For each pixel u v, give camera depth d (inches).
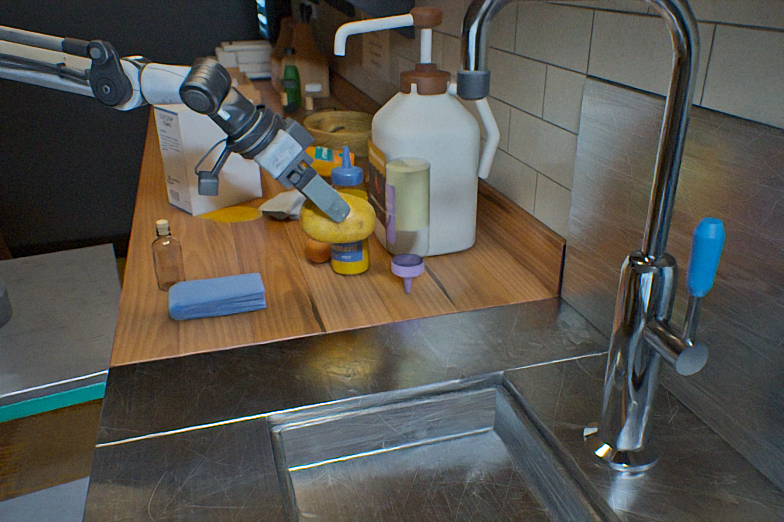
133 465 24.84
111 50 29.10
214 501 23.17
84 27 111.46
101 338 39.76
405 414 28.96
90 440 80.09
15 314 42.52
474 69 17.54
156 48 115.72
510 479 27.77
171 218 48.04
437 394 29.45
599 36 30.68
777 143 21.71
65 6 109.54
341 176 36.80
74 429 81.98
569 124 34.05
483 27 17.14
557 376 29.79
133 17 112.88
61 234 123.63
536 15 35.91
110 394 28.85
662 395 28.50
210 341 32.71
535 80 36.86
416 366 30.58
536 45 36.29
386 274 39.39
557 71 34.54
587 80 31.54
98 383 36.78
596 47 31.01
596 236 32.45
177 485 23.88
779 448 23.27
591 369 30.28
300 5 100.57
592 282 33.32
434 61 51.74
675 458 24.98
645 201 28.50
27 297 44.61
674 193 21.08
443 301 36.28
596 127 31.30
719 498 23.18
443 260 41.14
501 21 39.95
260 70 99.18
